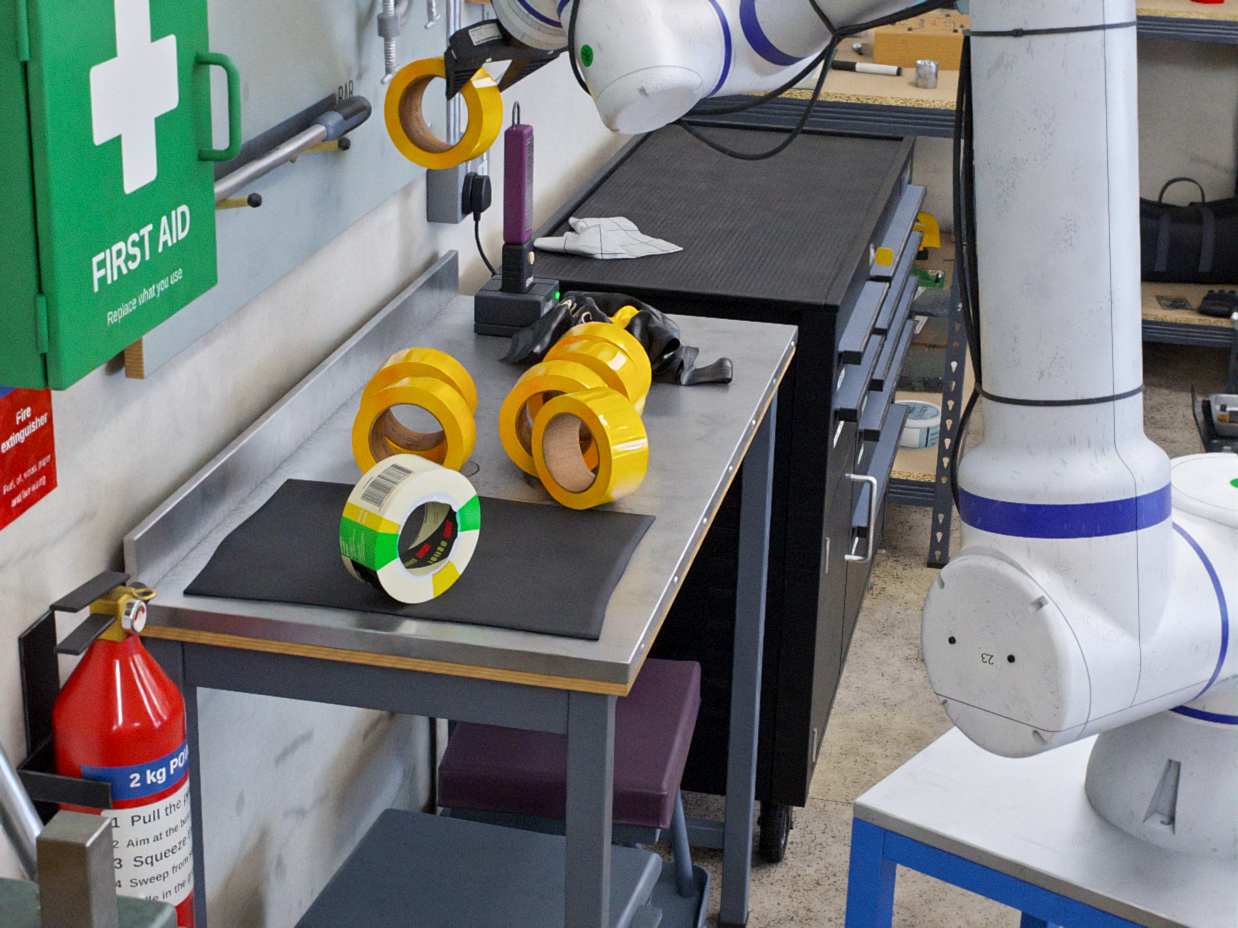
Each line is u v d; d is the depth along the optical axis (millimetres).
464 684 1921
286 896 2514
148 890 1829
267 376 2282
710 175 3514
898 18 1885
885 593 4126
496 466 2284
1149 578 1620
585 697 1893
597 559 2051
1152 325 5229
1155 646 1634
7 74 1453
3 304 1512
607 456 2123
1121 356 1599
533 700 1911
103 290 1569
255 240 2116
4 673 1768
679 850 2935
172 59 1645
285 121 2162
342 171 2343
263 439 2213
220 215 2023
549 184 3400
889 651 3892
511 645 1886
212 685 1978
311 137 2149
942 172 5836
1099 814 1836
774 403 2781
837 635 3339
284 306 2310
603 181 3459
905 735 3597
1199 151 5672
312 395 2344
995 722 1654
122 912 992
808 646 3007
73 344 1530
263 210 2128
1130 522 1601
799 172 3554
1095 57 1544
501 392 2504
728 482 2332
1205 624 1663
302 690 1959
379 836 2368
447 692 1927
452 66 2187
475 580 2005
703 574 3009
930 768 1903
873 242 3243
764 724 3066
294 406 2292
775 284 2942
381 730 2817
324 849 2635
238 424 2216
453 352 2636
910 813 1829
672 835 2931
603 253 3034
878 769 3487
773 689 3045
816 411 2889
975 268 1669
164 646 1970
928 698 3724
